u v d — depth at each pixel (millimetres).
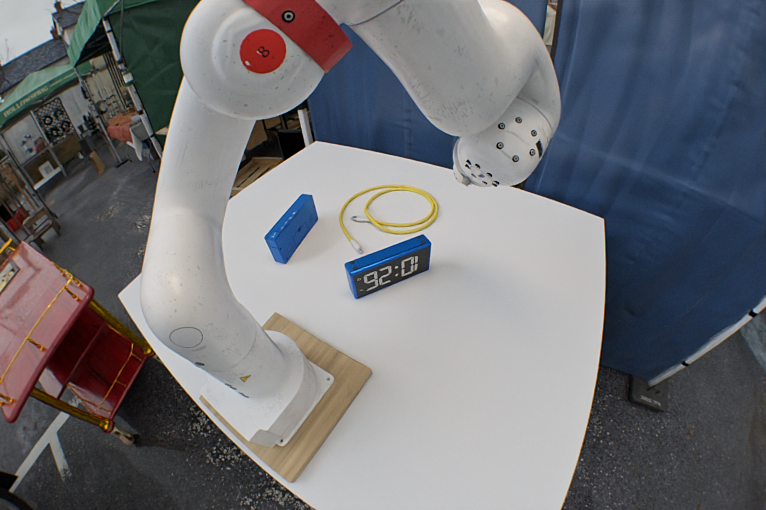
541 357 404
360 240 620
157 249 198
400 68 162
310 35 103
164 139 2212
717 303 575
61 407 670
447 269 547
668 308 718
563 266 526
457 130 204
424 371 413
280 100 123
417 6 114
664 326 771
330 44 112
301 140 1949
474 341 439
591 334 416
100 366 1109
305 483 306
